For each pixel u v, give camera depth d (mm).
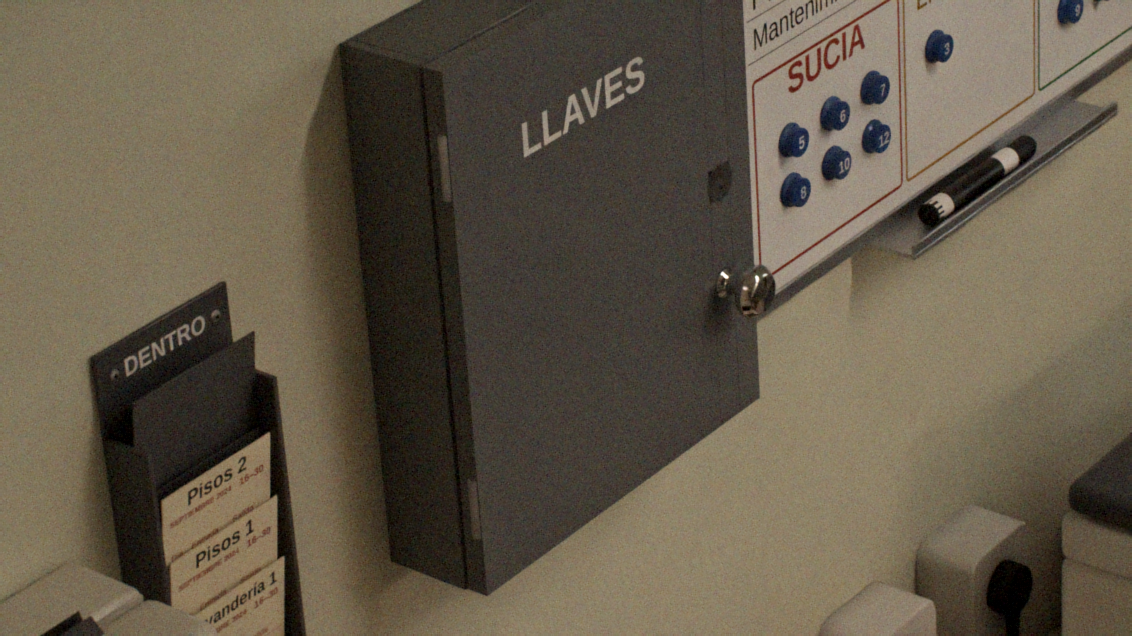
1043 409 2666
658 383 2078
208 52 1798
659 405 2084
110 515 1820
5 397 1735
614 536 2218
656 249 2042
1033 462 2673
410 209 1895
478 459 1946
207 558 1843
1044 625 2756
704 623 2332
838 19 2270
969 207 2391
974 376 2563
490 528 1971
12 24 1679
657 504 2250
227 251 1847
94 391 1787
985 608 2552
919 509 2541
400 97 1864
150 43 1761
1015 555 2572
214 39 1799
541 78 1910
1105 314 2715
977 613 2544
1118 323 2737
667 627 2295
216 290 1841
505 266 1924
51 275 1741
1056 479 2712
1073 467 2732
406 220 1900
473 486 1951
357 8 1887
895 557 2529
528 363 1964
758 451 2337
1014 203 2550
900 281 2440
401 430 1973
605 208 1990
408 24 1898
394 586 2038
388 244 1918
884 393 2459
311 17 1858
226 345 1858
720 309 2115
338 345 1942
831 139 2298
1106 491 2374
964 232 2499
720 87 2058
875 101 2313
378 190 1905
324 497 1964
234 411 1851
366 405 1976
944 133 2419
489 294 1918
